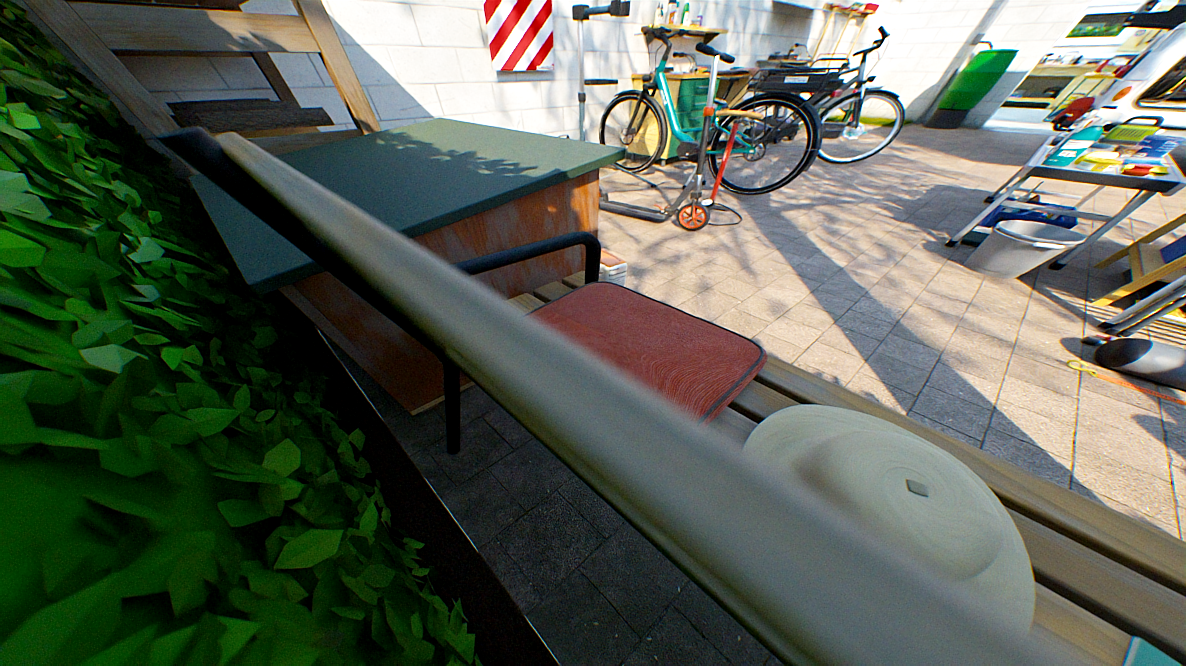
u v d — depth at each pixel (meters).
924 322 1.300
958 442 0.455
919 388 1.035
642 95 2.491
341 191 0.711
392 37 1.817
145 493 0.270
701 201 2.303
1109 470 0.826
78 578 0.189
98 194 0.687
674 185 2.776
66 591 0.177
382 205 0.632
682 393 0.476
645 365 0.515
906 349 1.177
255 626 0.211
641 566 0.668
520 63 2.243
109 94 1.392
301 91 1.731
